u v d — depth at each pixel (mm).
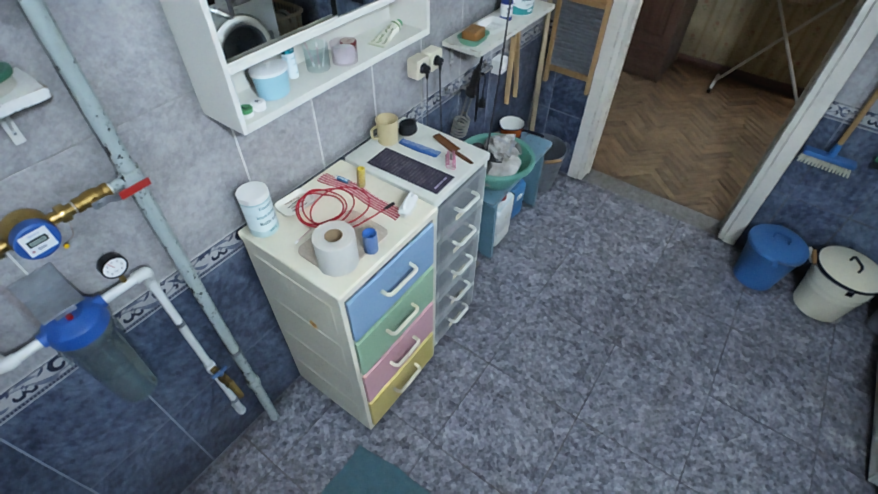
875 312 2076
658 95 3526
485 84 2106
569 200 2668
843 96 1799
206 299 1201
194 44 875
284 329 1587
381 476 1626
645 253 2396
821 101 1842
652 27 3425
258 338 1560
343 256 1104
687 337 2052
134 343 1153
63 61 724
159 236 1017
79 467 1174
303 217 1299
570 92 2496
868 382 1911
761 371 1941
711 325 2098
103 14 794
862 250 2087
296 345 1615
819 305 2068
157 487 1462
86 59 803
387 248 1224
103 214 948
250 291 1426
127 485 1347
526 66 2392
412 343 1650
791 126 1969
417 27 1347
